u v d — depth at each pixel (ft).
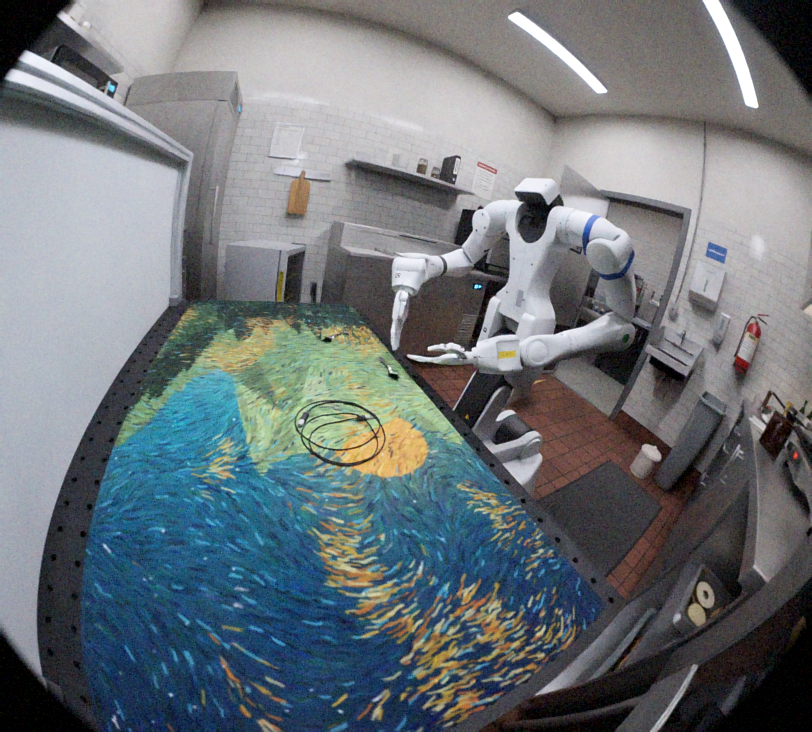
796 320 2.426
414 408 2.289
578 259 8.319
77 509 0.694
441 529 1.326
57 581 0.337
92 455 0.994
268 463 1.463
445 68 6.490
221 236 6.782
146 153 1.479
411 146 7.625
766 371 3.406
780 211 2.235
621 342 2.302
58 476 0.716
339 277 6.817
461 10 3.875
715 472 3.122
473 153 8.417
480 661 0.706
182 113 3.327
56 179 0.535
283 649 0.644
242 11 3.301
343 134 6.745
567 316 9.352
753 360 3.802
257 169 6.333
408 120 7.151
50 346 0.775
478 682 0.617
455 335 8.410
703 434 4.207
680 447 4.735
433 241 7.818
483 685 0.603
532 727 0.897
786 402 2.727
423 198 8.627
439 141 7.827
